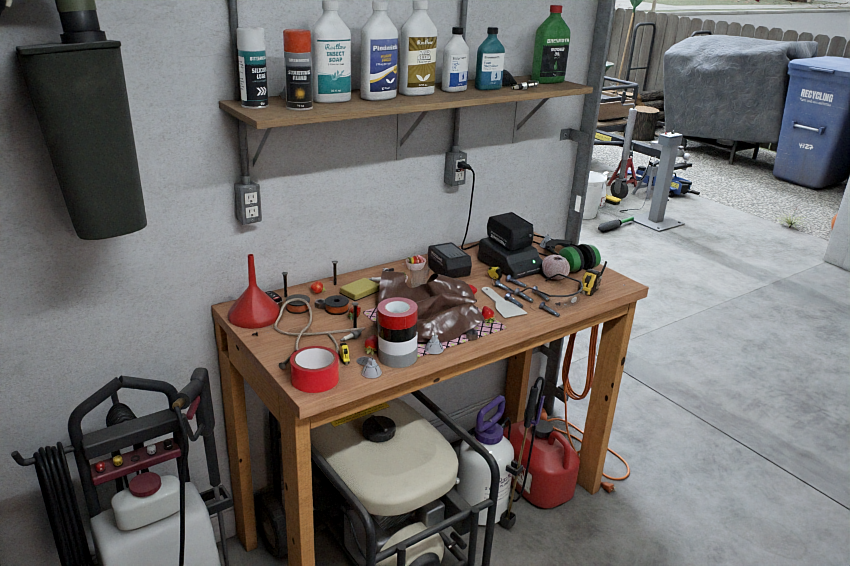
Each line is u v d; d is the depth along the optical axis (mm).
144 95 1646
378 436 1965
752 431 2966
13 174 1551
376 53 1775
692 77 6724
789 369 3428
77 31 1370
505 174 2425
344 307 1945
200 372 1615
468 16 2085
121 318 1825
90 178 1392
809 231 5185
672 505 2547
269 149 1882
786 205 5708
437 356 1772
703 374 3351
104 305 1785
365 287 2053
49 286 1689
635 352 3506
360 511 1719
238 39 1630
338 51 1735
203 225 1857
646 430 2939
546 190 2577
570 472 2451
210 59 1701
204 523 1754
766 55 6127
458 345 1825
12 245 1606
